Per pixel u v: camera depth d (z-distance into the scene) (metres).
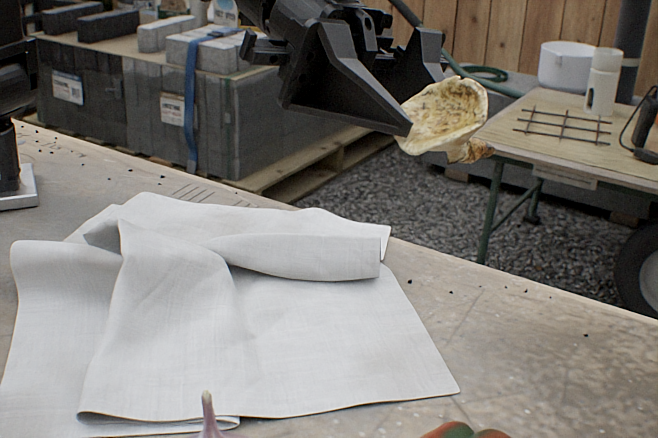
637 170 1.819
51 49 2.655
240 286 0.624
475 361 0.547
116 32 2.673
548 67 2.529
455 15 2.982
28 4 3.223
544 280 2.187
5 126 0.732
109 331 0.529
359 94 0.469
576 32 2.755
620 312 0.612
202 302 0.578
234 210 0.741
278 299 0.600
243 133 2.366
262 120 2.431
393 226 2.455
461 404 0.505
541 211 2.597
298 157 2.603
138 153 2.613
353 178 2.787
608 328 0.591
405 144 0.453
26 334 0.553
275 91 2.451
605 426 0.489
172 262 0.573
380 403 0.503
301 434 0.475
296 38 0.462
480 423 0.489
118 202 0.758
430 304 0.614
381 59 0.519
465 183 2.786
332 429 0.480
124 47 2.565
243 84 2.299
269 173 2.472
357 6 0.512
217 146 2.396
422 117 0.469
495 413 0.498
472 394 0.514
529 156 1.883
